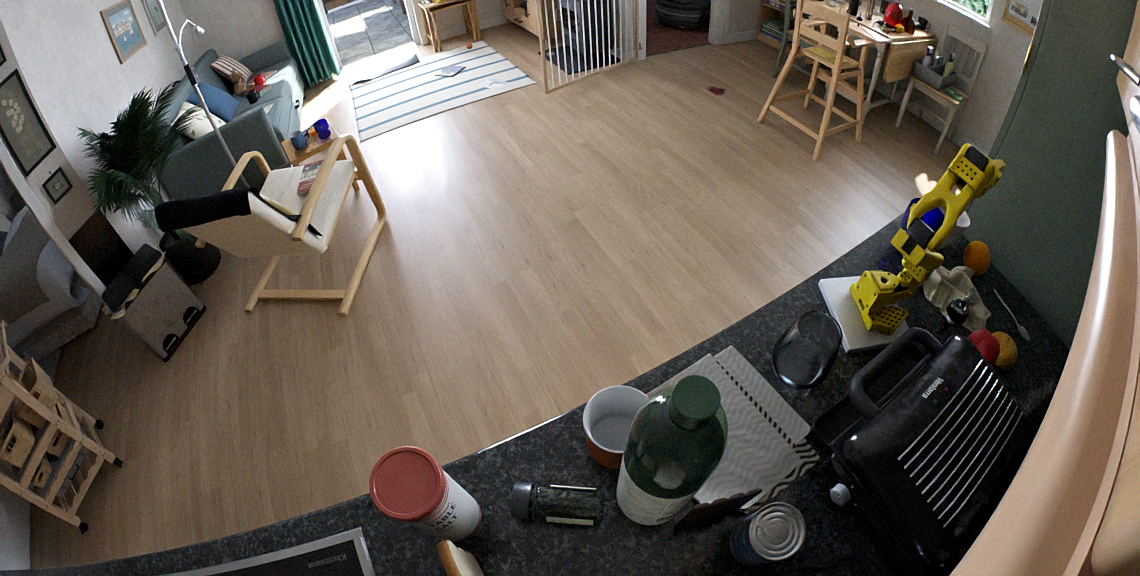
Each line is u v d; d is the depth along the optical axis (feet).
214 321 6.287
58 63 3.591
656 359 5.269
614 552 1.423
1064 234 1.480
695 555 1.372
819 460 1.536
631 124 8.957
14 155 2.946
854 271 2.186
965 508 0.938
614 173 7.837
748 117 8.929
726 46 11.934
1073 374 0.181
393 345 5.745
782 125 8.658
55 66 3.517
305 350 5.777
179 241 6.486
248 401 5.214
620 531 1.478
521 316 5.905
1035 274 1.773
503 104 10.069
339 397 5.234
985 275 2.006
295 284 6.702
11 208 7.448
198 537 3.774
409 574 1.397
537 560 1.427
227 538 1.442
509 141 8.887
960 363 1.328
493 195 7.714
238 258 7.337
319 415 5.059
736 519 1.441
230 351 5.833
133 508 3.881
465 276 6.482
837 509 1.375
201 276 6.918
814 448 1.577
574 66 11.134
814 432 1.579
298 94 11.052
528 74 11.164
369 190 7.134
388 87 11.699
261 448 4.723
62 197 3.975
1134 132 0.311
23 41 2.582
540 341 5.612
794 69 10.741
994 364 1.484
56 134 3.657
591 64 10.267
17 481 2.407
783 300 2.119
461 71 11.782
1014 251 1.923
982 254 1.891
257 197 4.423
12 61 2.436
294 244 5.407
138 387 5.368
